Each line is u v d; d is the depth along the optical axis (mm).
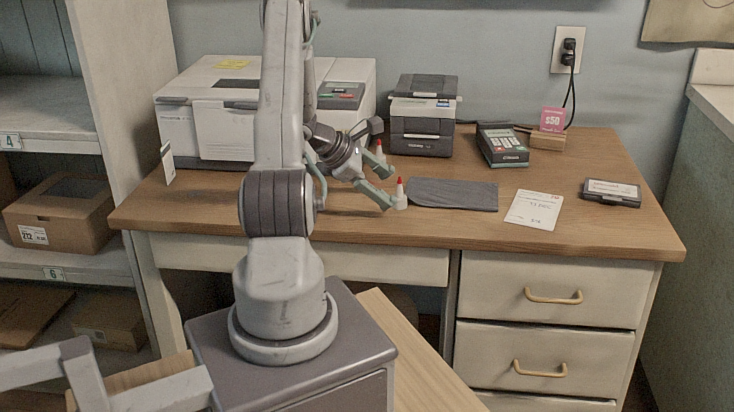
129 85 1361
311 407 635
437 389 892
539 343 1200
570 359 1211
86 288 2023
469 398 876
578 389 1248
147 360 1723
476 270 1132
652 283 1119
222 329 691
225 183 1285
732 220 1229
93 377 549
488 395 1289
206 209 1188
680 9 1356
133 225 1166
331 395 642
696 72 1443
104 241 1550
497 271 1127
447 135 1349
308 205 635
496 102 1564
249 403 596
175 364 942
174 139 1306
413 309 1397
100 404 565
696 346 1365
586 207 1177
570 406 1275
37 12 1567
